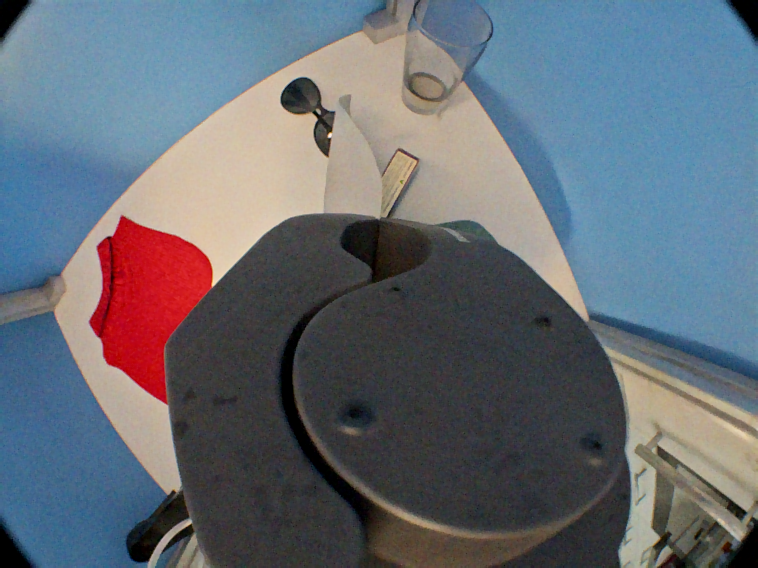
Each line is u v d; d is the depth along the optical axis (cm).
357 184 16.7
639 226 23.2
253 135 37.2
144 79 21.5
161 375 39.4
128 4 11.3
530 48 22.4
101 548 19.7
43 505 14.8
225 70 29.5
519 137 34.9
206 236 38.3
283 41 30.5
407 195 39.0
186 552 33.0
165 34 18.0
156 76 22.5
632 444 54.3
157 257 37.7
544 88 24.9
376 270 10.9
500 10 21.4
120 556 21.9
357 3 29.3
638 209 22.3
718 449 19.6
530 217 39.9
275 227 6.7
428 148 38.4
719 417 13.8
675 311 22.1
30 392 24.5
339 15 30.4
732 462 15.8
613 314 34.7
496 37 25.3
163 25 16.7
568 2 14.1
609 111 19.1
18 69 6.2
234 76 31.8
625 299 30.7
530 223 40.0
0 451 12.1
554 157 30.9
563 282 41.1
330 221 7.8
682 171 14.8
